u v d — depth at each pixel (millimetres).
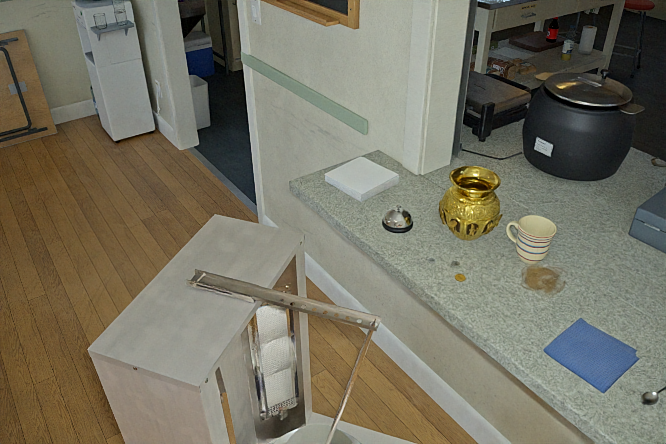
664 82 4881
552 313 1266
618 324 1235
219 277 970
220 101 4525
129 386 870
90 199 3338
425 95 1618
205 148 3860
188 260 1028
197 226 3105
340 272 2478
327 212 1610
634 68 4925
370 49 1772
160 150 3842
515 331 1222
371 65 1796
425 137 1697
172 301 939
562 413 1081
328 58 1985
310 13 1887
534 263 1406
